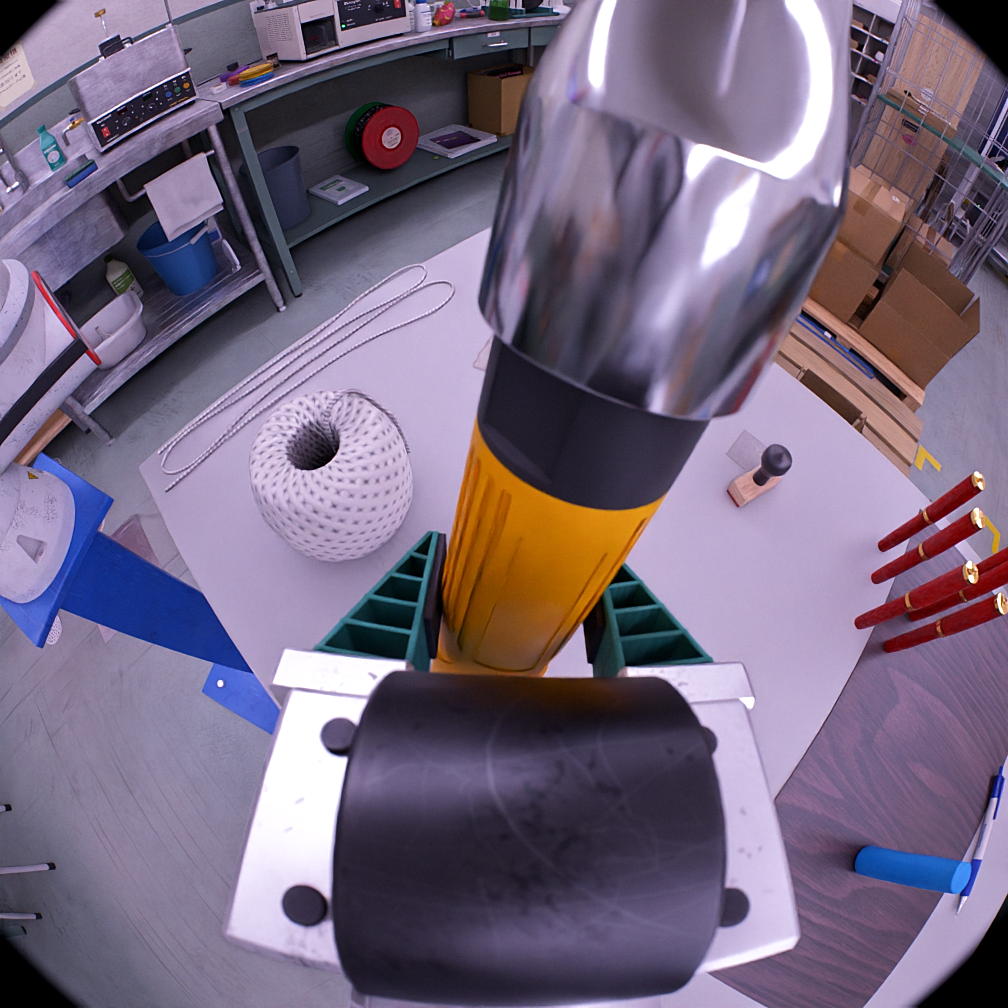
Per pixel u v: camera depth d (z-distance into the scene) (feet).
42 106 2.317
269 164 4.984
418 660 0.346
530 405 0.236
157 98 2.688
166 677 3.425
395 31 3.595
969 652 0.879
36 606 1.085
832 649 0.926
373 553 1.045
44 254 2.721
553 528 0.264
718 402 0.188
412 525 1.075
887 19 4.900
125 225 3.303
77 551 1.178
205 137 4.132
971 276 3.973
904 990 0.439
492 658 0.392
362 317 1.380
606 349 0.174
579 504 0.248
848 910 0.622
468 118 7.007
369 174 6.035
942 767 0.749
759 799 0.183
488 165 7.053
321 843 0.168
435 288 1.435
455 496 1.107
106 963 1.958
